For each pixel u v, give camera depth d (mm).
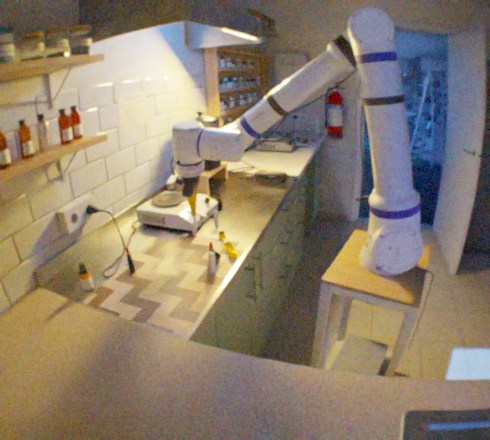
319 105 3027
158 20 858
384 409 521
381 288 1032
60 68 847
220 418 546
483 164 2247
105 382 618
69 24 904
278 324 2045
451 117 2451
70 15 894
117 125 1274
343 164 3179
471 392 496
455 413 459
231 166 2132
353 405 546
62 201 1043
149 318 827
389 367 1074
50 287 948
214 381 635
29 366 627
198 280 988
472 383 517
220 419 544
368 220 3366
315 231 3210
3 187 793
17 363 628
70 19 901
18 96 790
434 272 2391
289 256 2063
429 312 1966
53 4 805
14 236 849
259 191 1679
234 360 691
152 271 1039
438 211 2881
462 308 1932
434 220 3008
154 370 662
